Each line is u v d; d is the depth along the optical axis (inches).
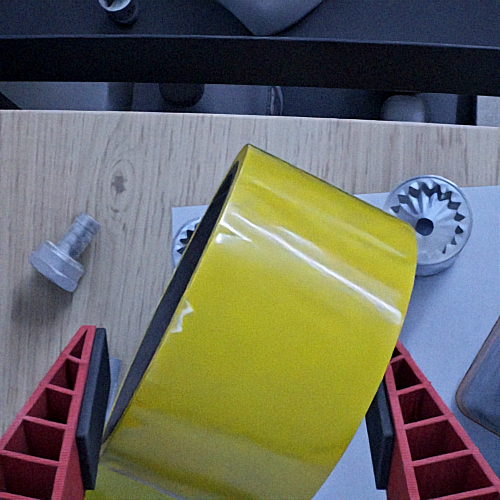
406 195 16.65
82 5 22.80
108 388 7.41
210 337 6.28
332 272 6.58
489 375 14.09
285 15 21.52
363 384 6.42
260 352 6.32
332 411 6.39
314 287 6.49
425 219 17.44
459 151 18.43
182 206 18.94
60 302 18.95
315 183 7.25
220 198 8.37
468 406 15.77
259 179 6.86
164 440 6.52
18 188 19.44
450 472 6.11
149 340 8.77
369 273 6.69
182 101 37.68
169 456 6.61
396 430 6.27
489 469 5.92
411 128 18.62
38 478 6.02
